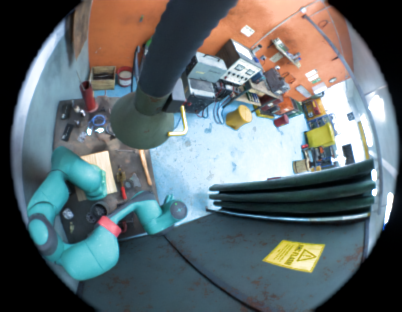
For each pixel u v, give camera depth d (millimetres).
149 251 905
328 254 388
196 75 1549
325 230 596
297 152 4306
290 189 988
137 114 406
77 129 676
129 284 472
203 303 357
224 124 2597
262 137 3204
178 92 393
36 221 125
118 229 321
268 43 1652
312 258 430
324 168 5336
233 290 404
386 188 1324
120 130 439
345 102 4391
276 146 3496
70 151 388
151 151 1759
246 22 1261
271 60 2078
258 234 910
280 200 913
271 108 3469
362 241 281
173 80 295
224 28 1357
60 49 415
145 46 1305
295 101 3960
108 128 780
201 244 956
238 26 1331
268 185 1008
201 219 1588
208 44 1618
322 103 5498
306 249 524
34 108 319
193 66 1402
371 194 382
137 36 1203
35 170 343
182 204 476
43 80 347
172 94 381
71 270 138
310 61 2035
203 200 1984
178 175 1880
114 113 441
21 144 227
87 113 731
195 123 2245
